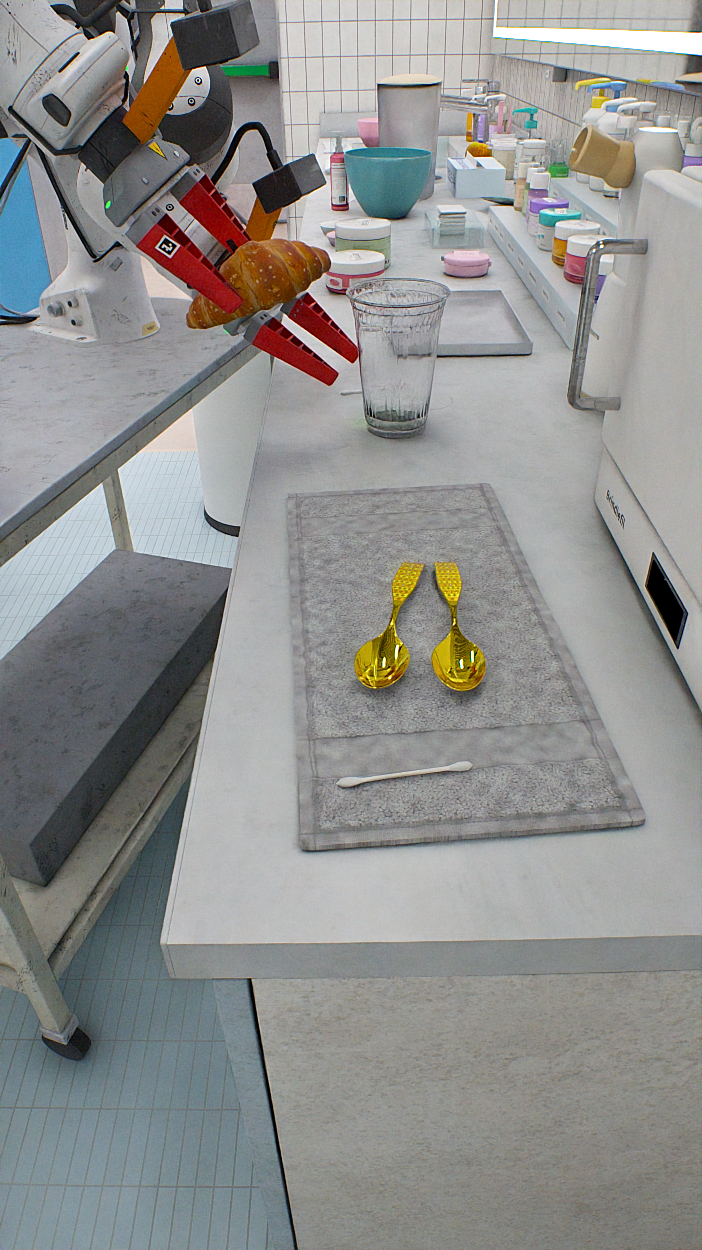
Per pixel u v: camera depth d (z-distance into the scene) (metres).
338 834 0.423
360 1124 0.496
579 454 0.786
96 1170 1.089
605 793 0.442
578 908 0.390
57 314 1.329
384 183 1.635
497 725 0.486
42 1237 1.024
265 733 0.490
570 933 0.379
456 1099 0.476
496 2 2.539
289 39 2.777
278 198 0.802
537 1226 0.610
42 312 1.371
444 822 0.428
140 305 1.337
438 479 0.749
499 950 0.383
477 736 0.479
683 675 0.505
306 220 1.720
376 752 0.470
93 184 0.856
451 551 0.642
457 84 2.858
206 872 0.411
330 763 0.464
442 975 0.395
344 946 0.380
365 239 1.316
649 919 0.384
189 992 1.297
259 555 0.650
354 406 0.891
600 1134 0.509
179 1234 1.027
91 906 1.194
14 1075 1.192
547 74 1.930
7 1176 1.082
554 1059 0.448
